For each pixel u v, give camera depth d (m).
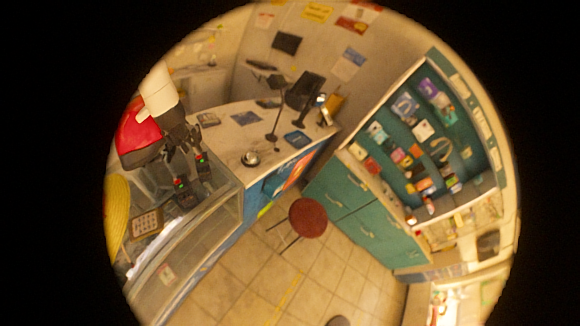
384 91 0.775
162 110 0.112
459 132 0.593
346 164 1.058
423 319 1.222
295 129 0.749
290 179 1.111
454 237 1.090
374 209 1.213
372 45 0.531
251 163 0.459
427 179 0.923
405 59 0.494
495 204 0.581
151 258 0.184
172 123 0.151
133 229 0.159
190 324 0.542
